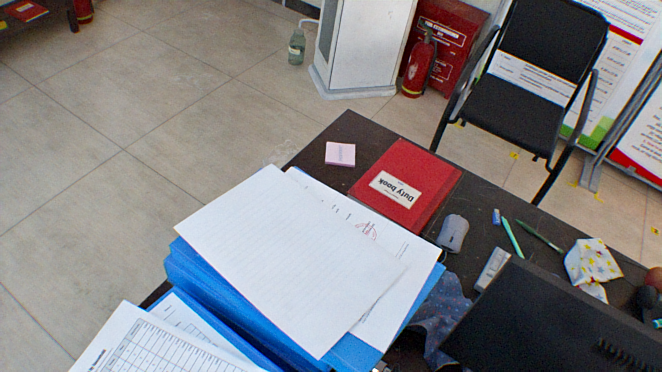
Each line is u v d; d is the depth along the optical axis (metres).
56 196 1.864
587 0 2.098
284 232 0.710
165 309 0.670
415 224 1.055
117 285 1.638
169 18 3.001
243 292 0.627
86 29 2.783
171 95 2.440
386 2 2.281
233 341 0.657
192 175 2.070
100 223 1.811
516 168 2.456
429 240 1.054
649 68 2.239
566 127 2.540
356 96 2.655
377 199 1.091
